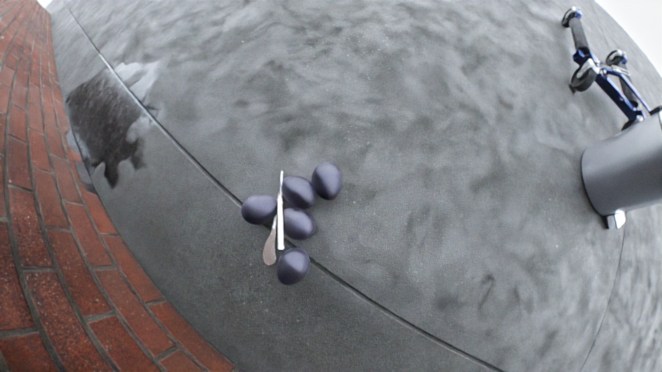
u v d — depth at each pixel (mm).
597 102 572
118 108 531
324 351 370
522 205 453
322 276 414
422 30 606
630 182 301
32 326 84
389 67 554
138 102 533
